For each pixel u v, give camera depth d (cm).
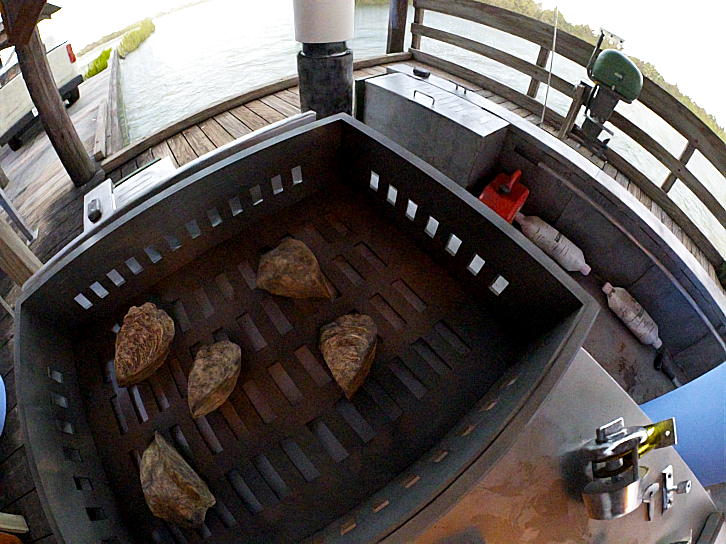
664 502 10.3
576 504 13.7
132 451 15.6
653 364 93.6
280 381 20.8
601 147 188.3
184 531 12.3
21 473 43.3
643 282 100.1
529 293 19.9
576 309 16.8
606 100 159.7
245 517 14.0
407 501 11.1
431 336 22.9
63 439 11.4
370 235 28.9
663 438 12.1
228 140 186.7
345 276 26.1
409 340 22.7
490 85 260.6
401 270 26.6
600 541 10.6
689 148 125.3
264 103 224.2
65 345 18.5
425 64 302.3
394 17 271.5
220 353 19.6
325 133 28.2
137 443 15.8
